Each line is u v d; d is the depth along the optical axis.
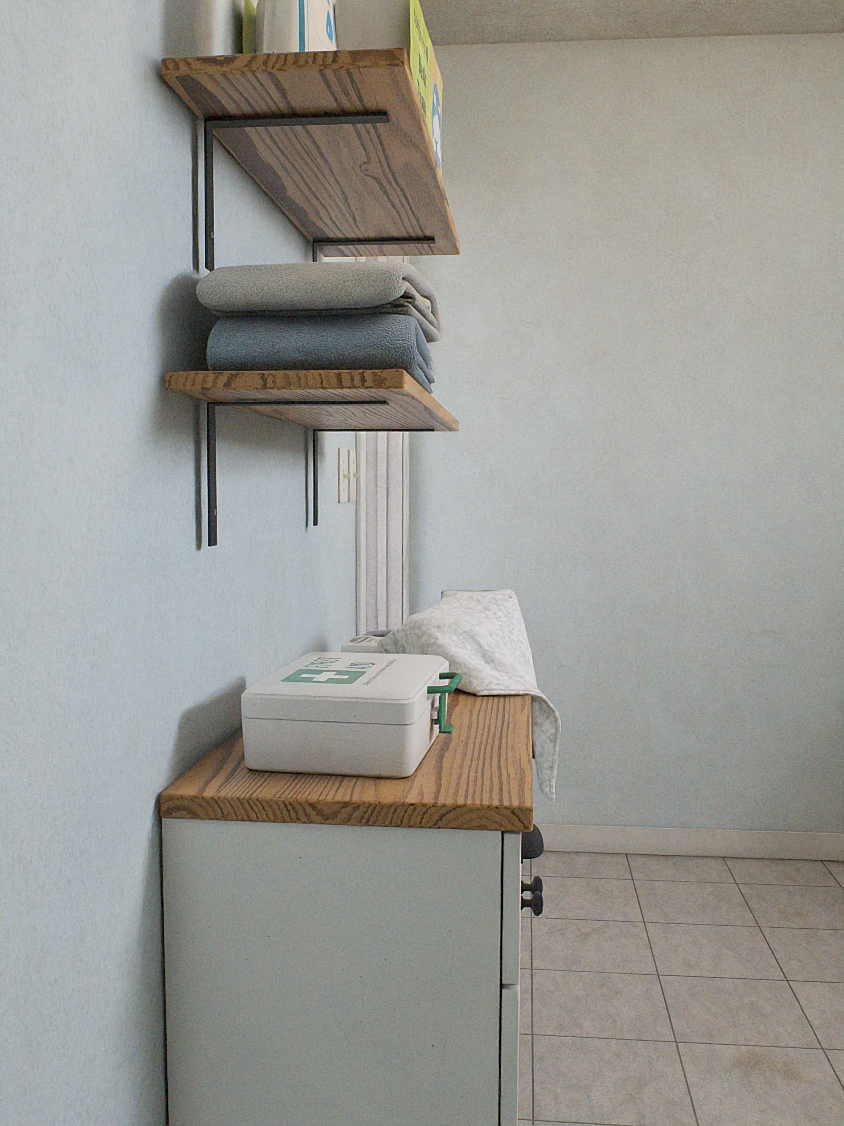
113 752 0.968
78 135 0.875
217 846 1.083
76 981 0.890
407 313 1.127
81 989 0.900
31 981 0.807
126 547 0.995
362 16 1.306
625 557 3.243
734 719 3.247
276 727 1.148
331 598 2.052
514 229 3.201
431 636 1.647
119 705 0.981
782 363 3.150
